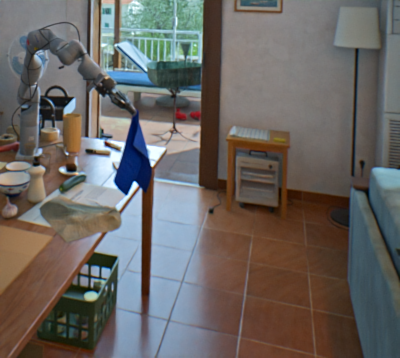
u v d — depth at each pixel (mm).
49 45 1986
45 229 1703
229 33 3904
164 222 3351
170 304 2479
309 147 3734
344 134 3655
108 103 6784
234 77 3899
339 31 3399
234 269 2802
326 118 3691
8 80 4546
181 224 3327
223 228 3283
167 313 2409
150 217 2538
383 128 3287
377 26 3319
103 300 2270
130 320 2353
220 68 3910
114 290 2443
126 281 2666
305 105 3736
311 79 3719
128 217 3413
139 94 7053
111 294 2398
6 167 2149
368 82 3596
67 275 1434
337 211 3540
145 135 5335
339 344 2221
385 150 3282
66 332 2187
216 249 3015
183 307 2458
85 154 2479
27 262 1483
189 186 3974
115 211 1849
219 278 2712
